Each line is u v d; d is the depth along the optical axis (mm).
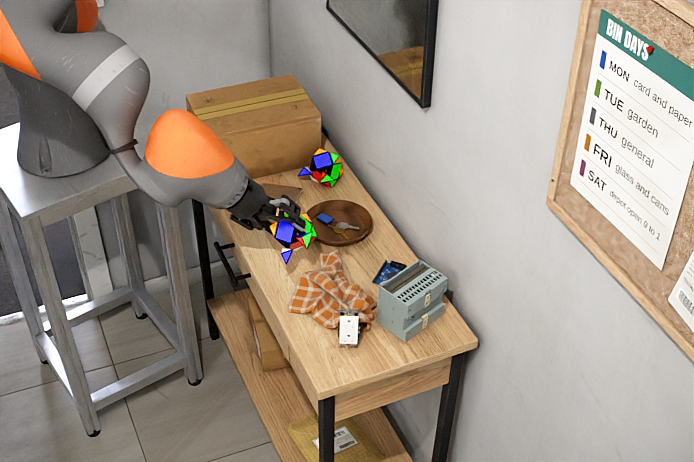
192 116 1502
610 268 1210
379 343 1672
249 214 1630
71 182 1994
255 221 1692
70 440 2431
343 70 2015
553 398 1491
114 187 2020
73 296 2883
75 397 2325
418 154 1756
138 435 2454
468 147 1551
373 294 1774
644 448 1261
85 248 2652
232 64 2491
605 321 1284
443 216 1723
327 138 2244
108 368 2646
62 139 1973
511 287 1536
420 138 1728
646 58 1028
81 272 2775
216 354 2699
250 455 2411
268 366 2393
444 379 1755
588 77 1151
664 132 1034
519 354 1571
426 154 1721
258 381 2378
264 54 2513
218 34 2412
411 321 1666
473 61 1452
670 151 1032
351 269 1830
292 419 2280
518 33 1301
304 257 1857
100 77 1440
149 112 2476
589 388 1372
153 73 2404
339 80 2056
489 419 1763
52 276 2042
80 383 2300
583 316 1338
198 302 2871
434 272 1687
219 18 2382
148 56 2365
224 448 2427
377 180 1999
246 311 2582
